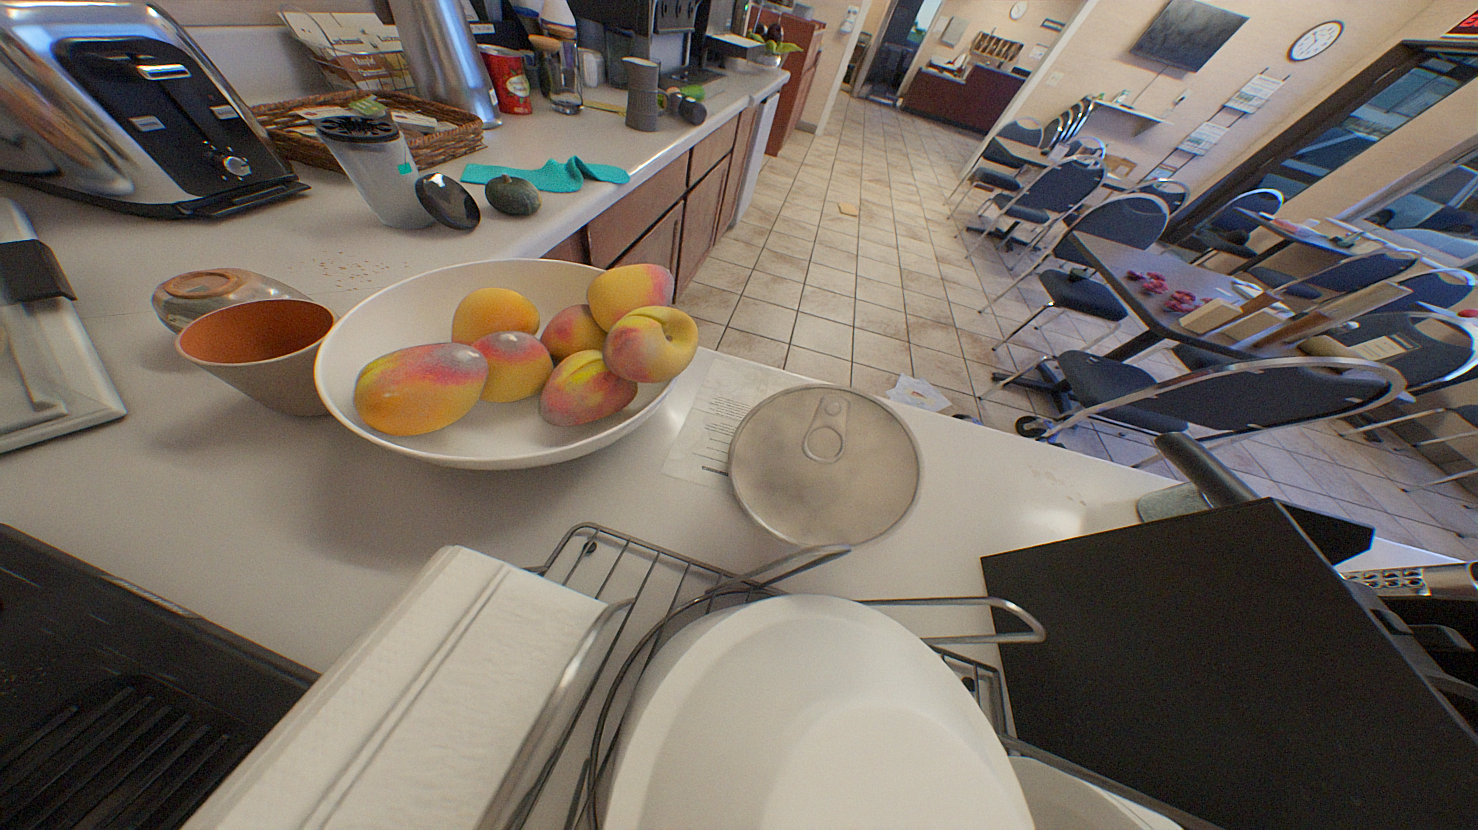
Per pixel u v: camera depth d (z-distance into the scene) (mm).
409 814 113
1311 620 159
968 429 449
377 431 245
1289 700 157
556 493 300
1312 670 155
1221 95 3838
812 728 108
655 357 246
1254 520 186
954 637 171
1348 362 873
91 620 189
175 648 188
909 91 7648
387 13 765
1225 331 1233
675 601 257
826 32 4072
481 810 124
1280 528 177
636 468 328
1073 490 418
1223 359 1734
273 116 540
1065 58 3857
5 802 150
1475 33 2851
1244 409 1112
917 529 345
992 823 101
